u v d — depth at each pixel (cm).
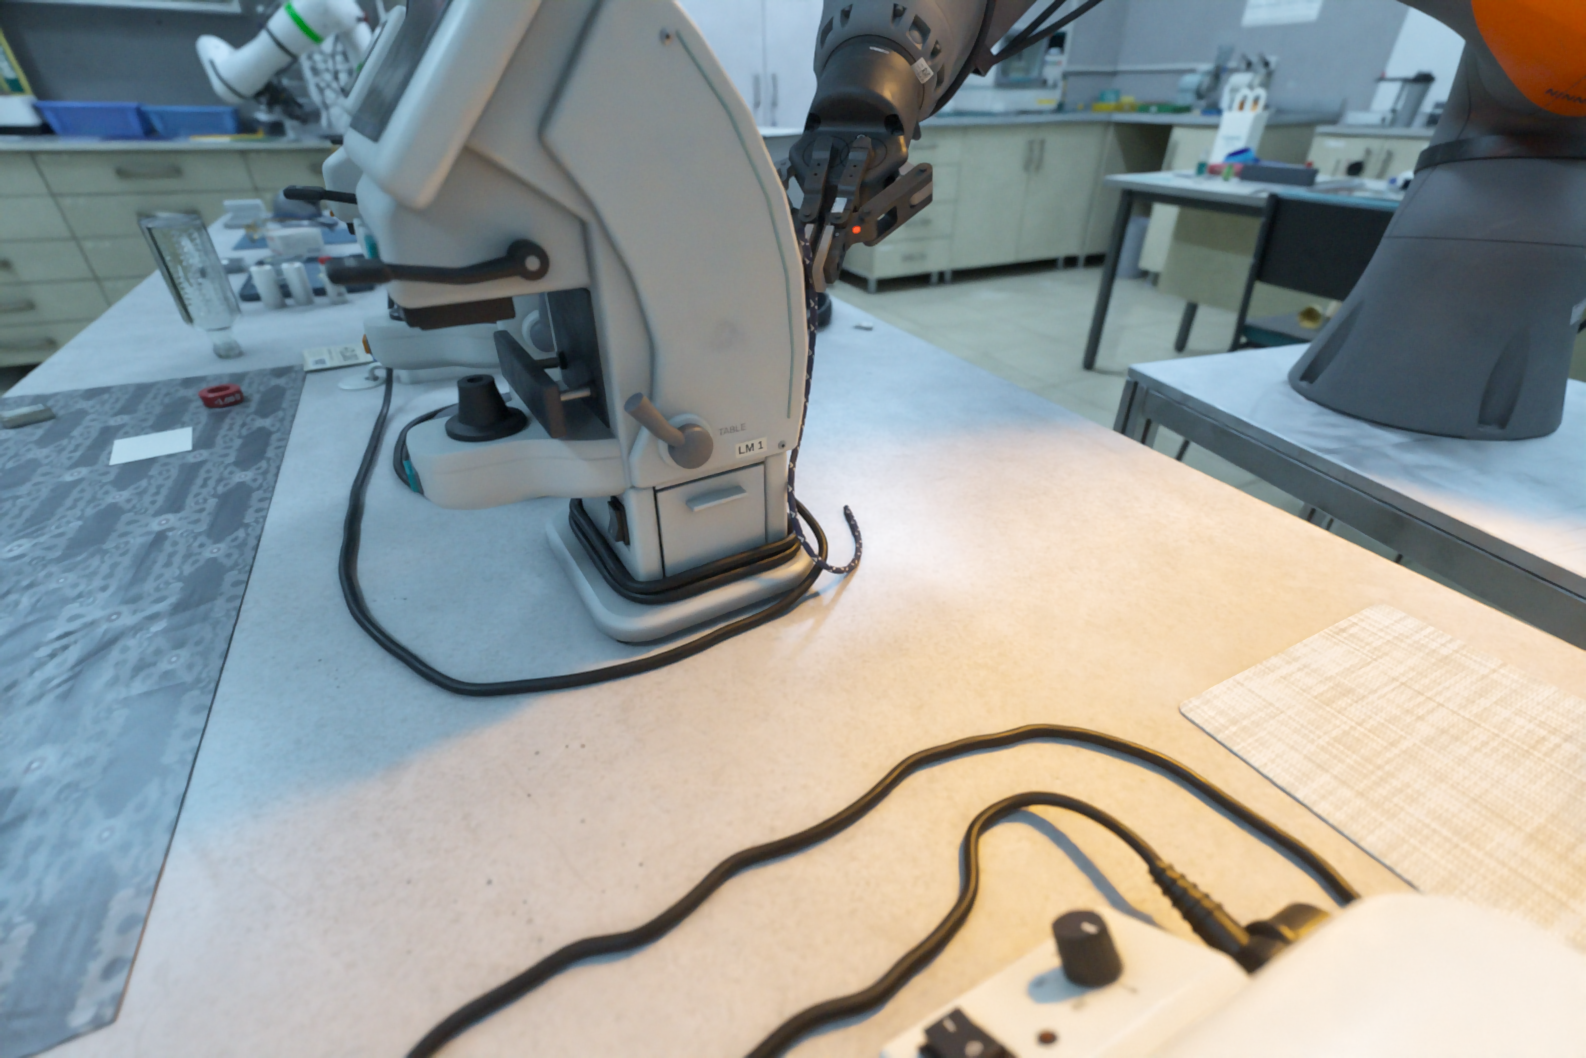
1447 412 73.1
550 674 41.9
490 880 31.1
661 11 30.3
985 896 30.6
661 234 34.4
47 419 72.7
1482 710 39.7
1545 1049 13.9
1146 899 30.5
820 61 51.6
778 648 43.9
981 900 30.4
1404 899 17.8
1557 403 73.3
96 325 100.4
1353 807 34.3
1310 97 396.7
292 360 88.9
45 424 71.7
